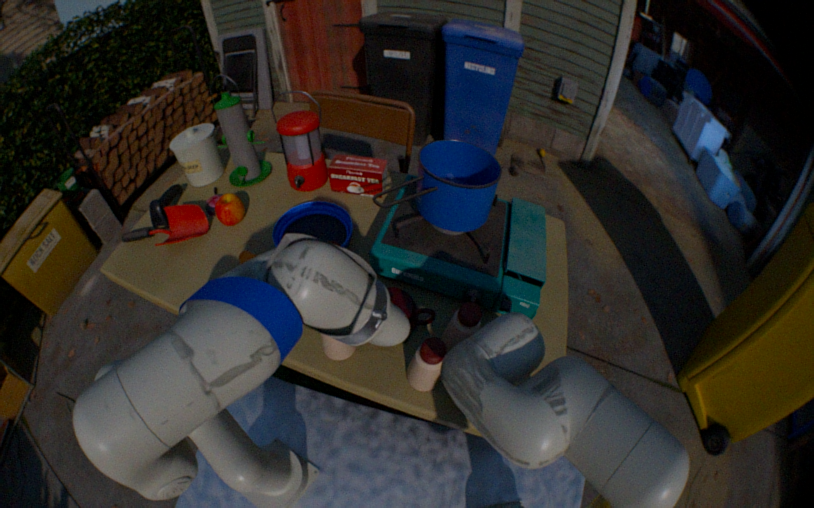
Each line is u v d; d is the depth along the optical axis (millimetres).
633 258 1476
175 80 1947
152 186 2273
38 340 1550
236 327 230
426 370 466
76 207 1663
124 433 177
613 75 1248
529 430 222
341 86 2468
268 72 2490
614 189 1842
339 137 2304
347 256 300
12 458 1077
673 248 1487
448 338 533
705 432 773
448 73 1542
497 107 1581
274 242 696
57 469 1082
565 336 547
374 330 323
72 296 1721
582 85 1482
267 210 809
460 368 306
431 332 586
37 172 1525
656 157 2183
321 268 271
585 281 1427
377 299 316
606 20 964
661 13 2212
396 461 644
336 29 2000
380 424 693
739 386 573
